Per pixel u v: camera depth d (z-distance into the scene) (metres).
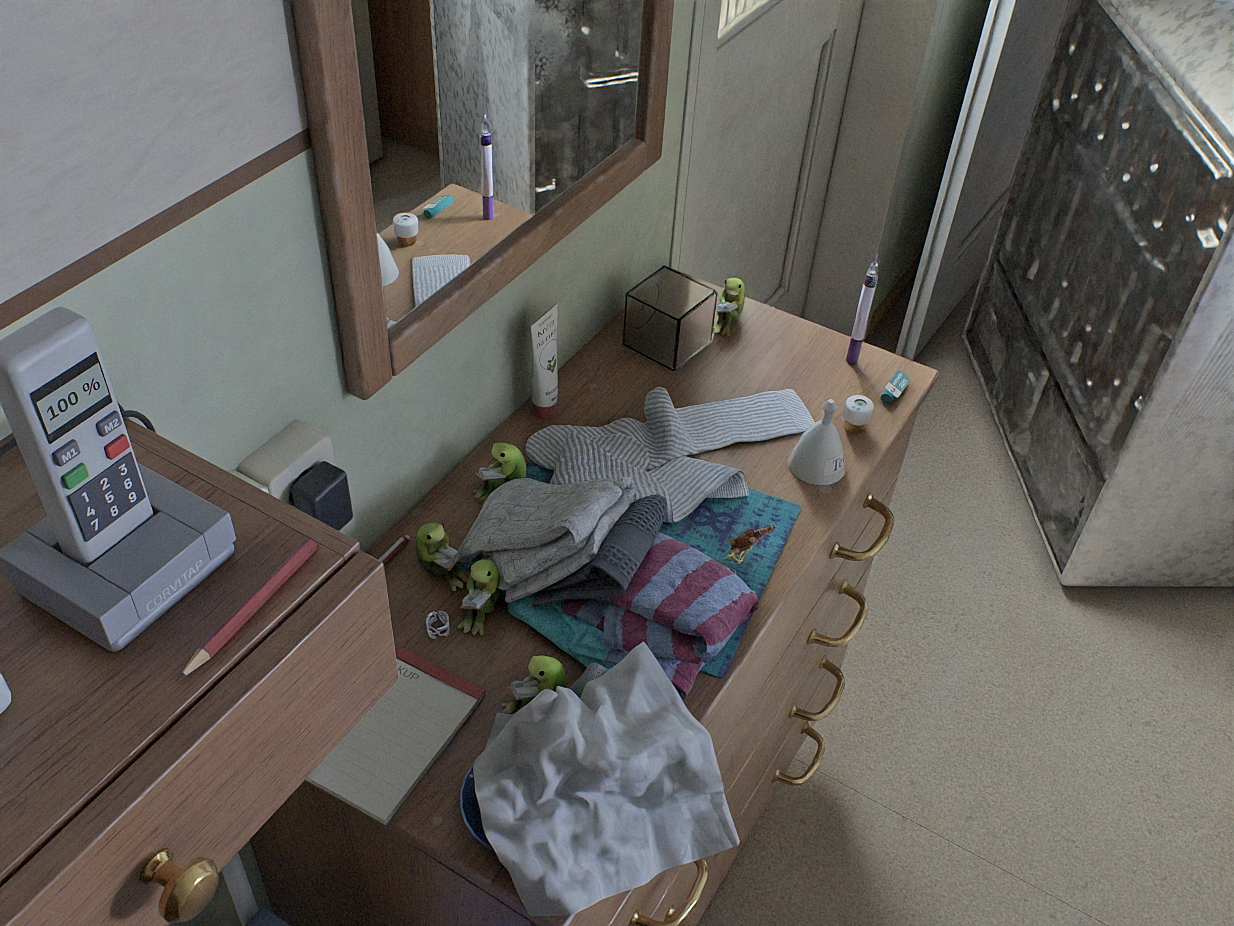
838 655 1.751
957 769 1.952
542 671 1.011
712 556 1.191
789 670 1.416
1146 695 2.076
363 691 0.729
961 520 2.363
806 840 1.848
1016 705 2.049
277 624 0.653
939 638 2.146
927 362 2.723
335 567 0.682
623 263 1.436
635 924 1.182
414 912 1.069
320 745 0.709
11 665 0.621
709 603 1.067
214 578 0.669
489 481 1.218
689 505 1.232
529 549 1.126
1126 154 1.983
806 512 1.244
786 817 1.875
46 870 0.545
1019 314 2.436
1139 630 2.181
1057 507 2.262
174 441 0.877
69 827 0.561
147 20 0.711
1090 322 2.121
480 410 1.270
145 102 0.733
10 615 0.644
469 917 1.002
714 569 1.108
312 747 0.702
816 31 2.073
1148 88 1.915
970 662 2.110
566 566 1.091
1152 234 1.896
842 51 2.233
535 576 1.109
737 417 1.338
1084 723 2.028
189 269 0.821
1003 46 2.198
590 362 1.407
